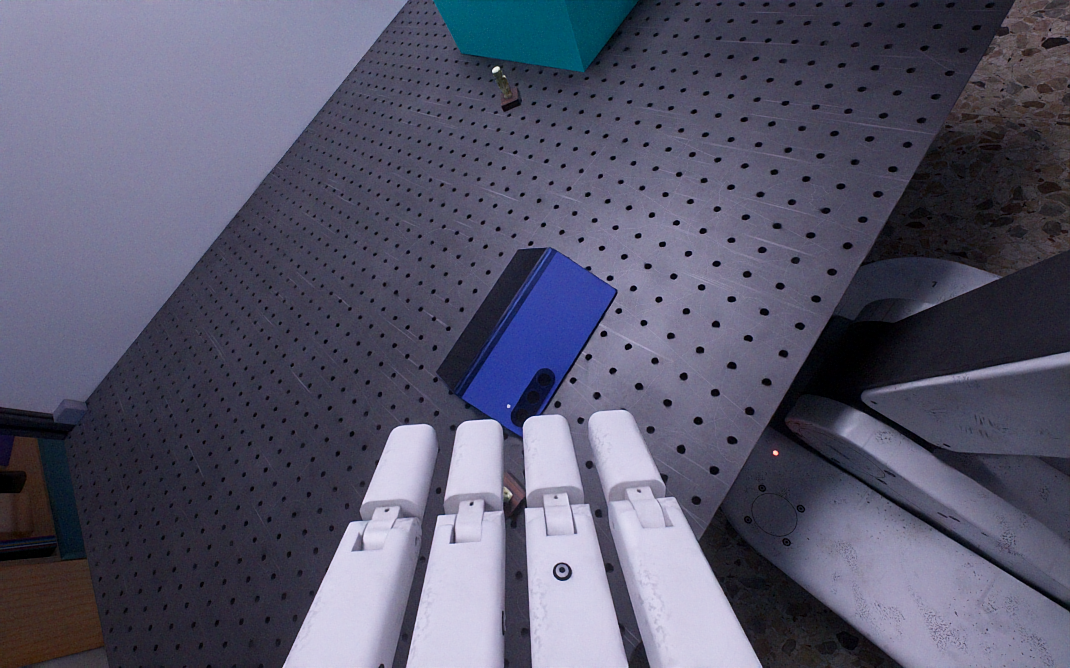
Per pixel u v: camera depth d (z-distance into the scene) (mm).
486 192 480
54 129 525
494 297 396
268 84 670
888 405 396
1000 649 422
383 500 93
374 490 95
